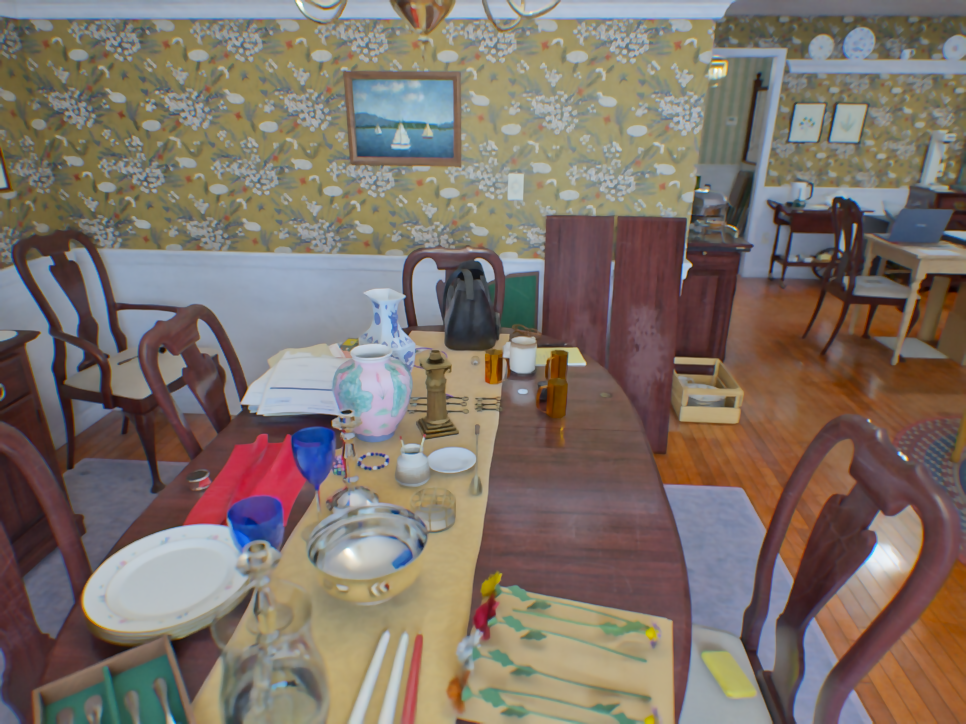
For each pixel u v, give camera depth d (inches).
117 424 129.34
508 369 73.60
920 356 169.19
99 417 131.33
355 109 108.62
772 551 48.90
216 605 39.16
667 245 110.54
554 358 74.58
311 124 110.78
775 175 237.06
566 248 111.84
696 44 101.91
